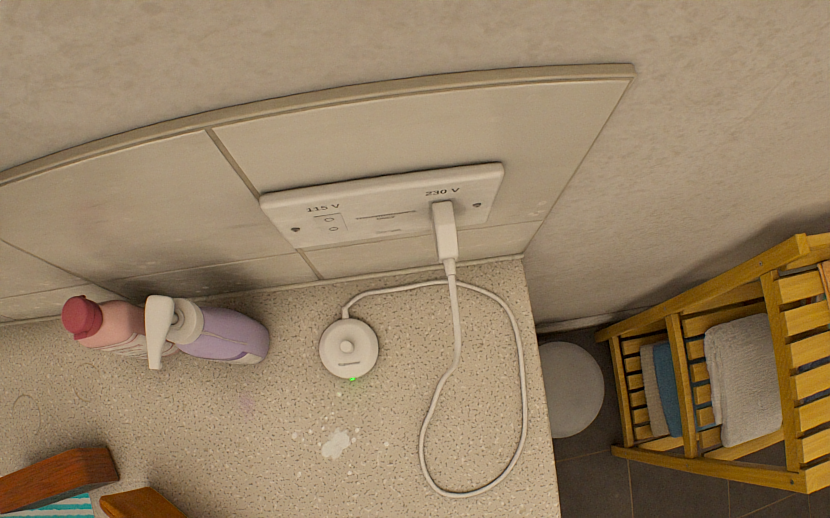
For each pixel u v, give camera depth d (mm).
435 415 481
